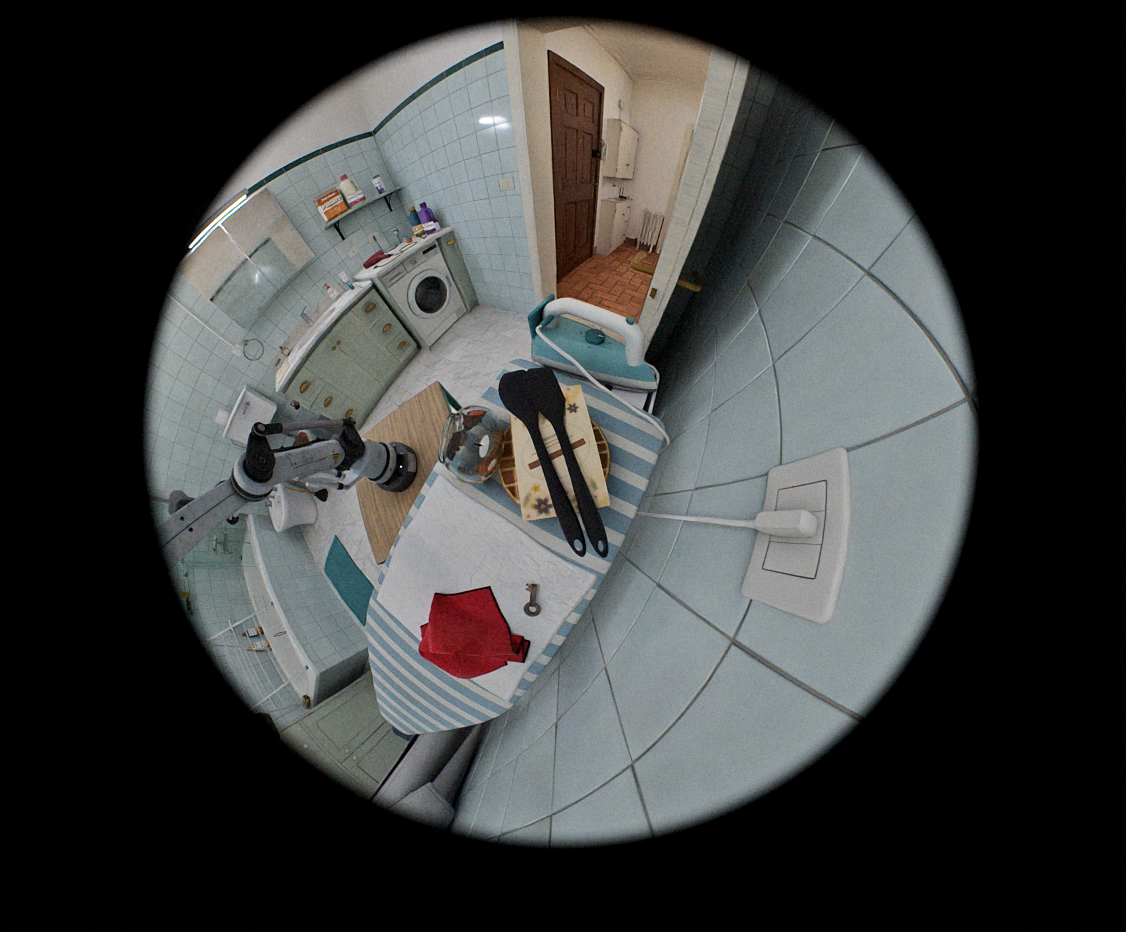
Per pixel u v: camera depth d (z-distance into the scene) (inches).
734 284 12.74
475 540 10.91
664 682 3.40
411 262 38.67
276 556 20.07
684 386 20.52
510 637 8.20
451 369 59.51
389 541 16.90
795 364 4.90
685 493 11.01
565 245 64.65
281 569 19.00
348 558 35.82
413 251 35.45
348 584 32.56
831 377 3.04
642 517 15.80
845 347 2.41
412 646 7.51
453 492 12.01
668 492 13.52
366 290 33.70
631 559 13.10
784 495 3.88
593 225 70.71
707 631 3.82
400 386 58.28
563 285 76.20
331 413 38.79
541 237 39.32
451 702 5.69
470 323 68.12
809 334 4.10
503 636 8.18
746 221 10.16
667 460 16.74
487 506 11.73
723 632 3.32
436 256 44.58
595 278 78.80
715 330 15.70
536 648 8.20
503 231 38.89
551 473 9.01
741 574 4.19
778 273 6.05
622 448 12.96
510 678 7.15
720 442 9.51
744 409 8.16
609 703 4.12
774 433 5.51
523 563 10.42
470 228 39.82
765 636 2.06
